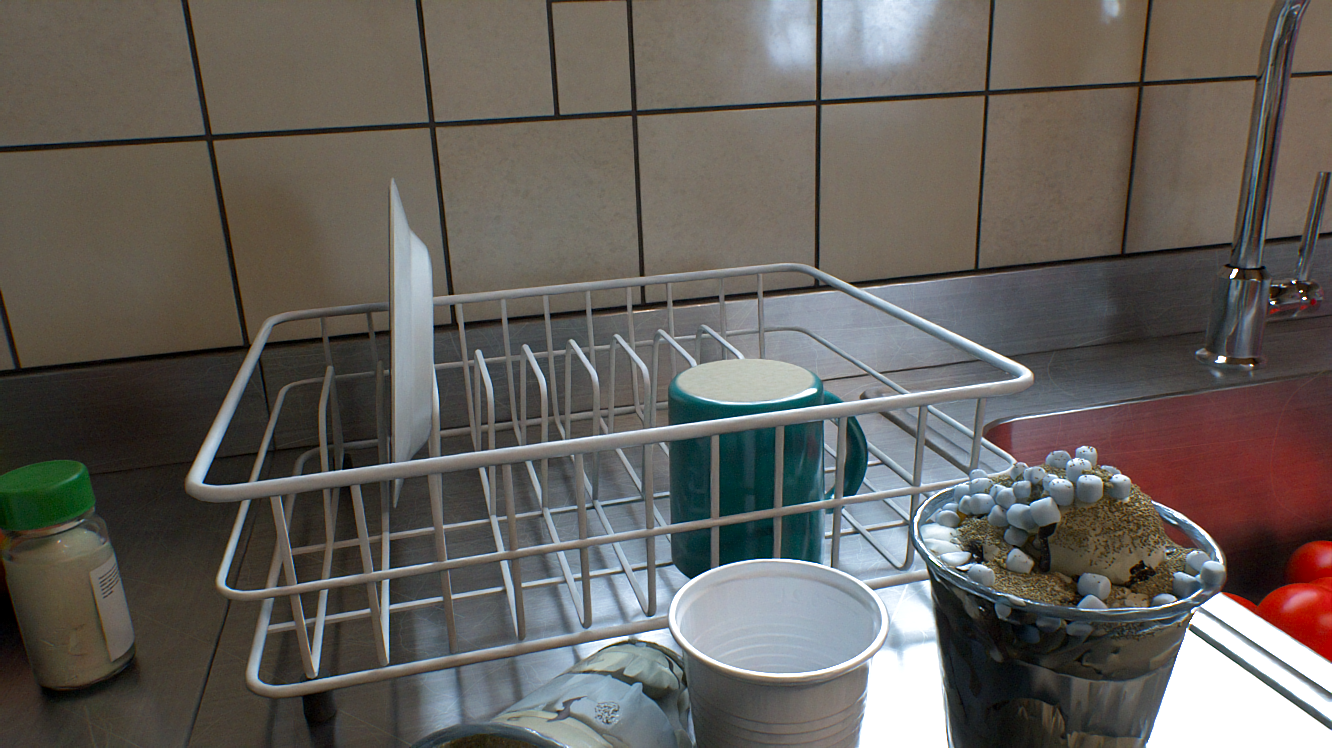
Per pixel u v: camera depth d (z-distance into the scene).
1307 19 0.861
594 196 0.745
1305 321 0.942
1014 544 0.318
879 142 0.791
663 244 0.770
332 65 0.672
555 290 0.682
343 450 0.664
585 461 0.688
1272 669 0.425
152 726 0.426
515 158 0.721
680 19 0.723
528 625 0.490
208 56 0.651
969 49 0.788
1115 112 0.839
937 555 0.322
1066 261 0.880
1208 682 0.425
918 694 0.425
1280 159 0.897
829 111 0.773
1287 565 0.798
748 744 0.295
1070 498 0.307
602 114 0.731
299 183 0.688
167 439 0.709
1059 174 0.843
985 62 0.795
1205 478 0.790
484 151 0.714
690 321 0.786
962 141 0.810
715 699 0.296
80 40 0.630
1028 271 0.854
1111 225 0.872
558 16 0.700
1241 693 0.417
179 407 0.704
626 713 0.308
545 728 0.280
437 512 0.398
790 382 0.466
